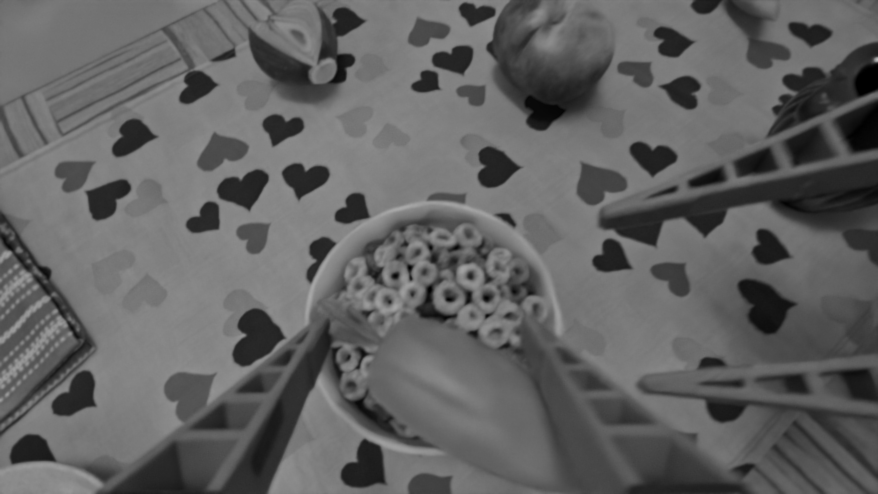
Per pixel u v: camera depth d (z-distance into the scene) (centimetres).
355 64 40.2
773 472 26.0
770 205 33.3
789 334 29.3
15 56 37.0
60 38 38.1
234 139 36.9
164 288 31.5
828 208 30.6
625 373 28.5
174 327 30.3
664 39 40.7
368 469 26.4
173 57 41.1
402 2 43.5
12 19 35.2
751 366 12.7
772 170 14.9
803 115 26.6
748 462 26.2
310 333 15.5
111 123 37.8
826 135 14.2
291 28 36.0
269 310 30.6
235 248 32.7
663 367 28.6
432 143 36.3
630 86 38.5
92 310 30.9
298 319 30.3
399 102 38.2
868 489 25.6
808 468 26.1
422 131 36.9
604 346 29.2
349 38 41.6
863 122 15.1
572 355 14.0
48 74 39.5
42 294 29.7
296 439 27.2
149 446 27.2
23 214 34.2
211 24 42.8
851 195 28.0
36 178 35.6
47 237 33.4
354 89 38.9
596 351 29.1
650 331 29.6
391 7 43.3
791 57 39.6
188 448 9.8
